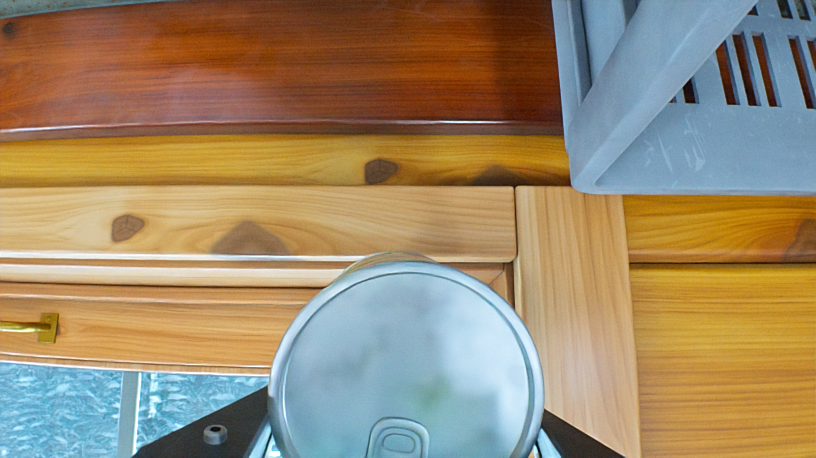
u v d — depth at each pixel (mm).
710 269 294
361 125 299
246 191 287
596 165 178
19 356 384
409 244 278
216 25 315
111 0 318
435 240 279
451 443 144
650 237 299
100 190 288
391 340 143
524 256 275
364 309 143
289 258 284
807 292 289
